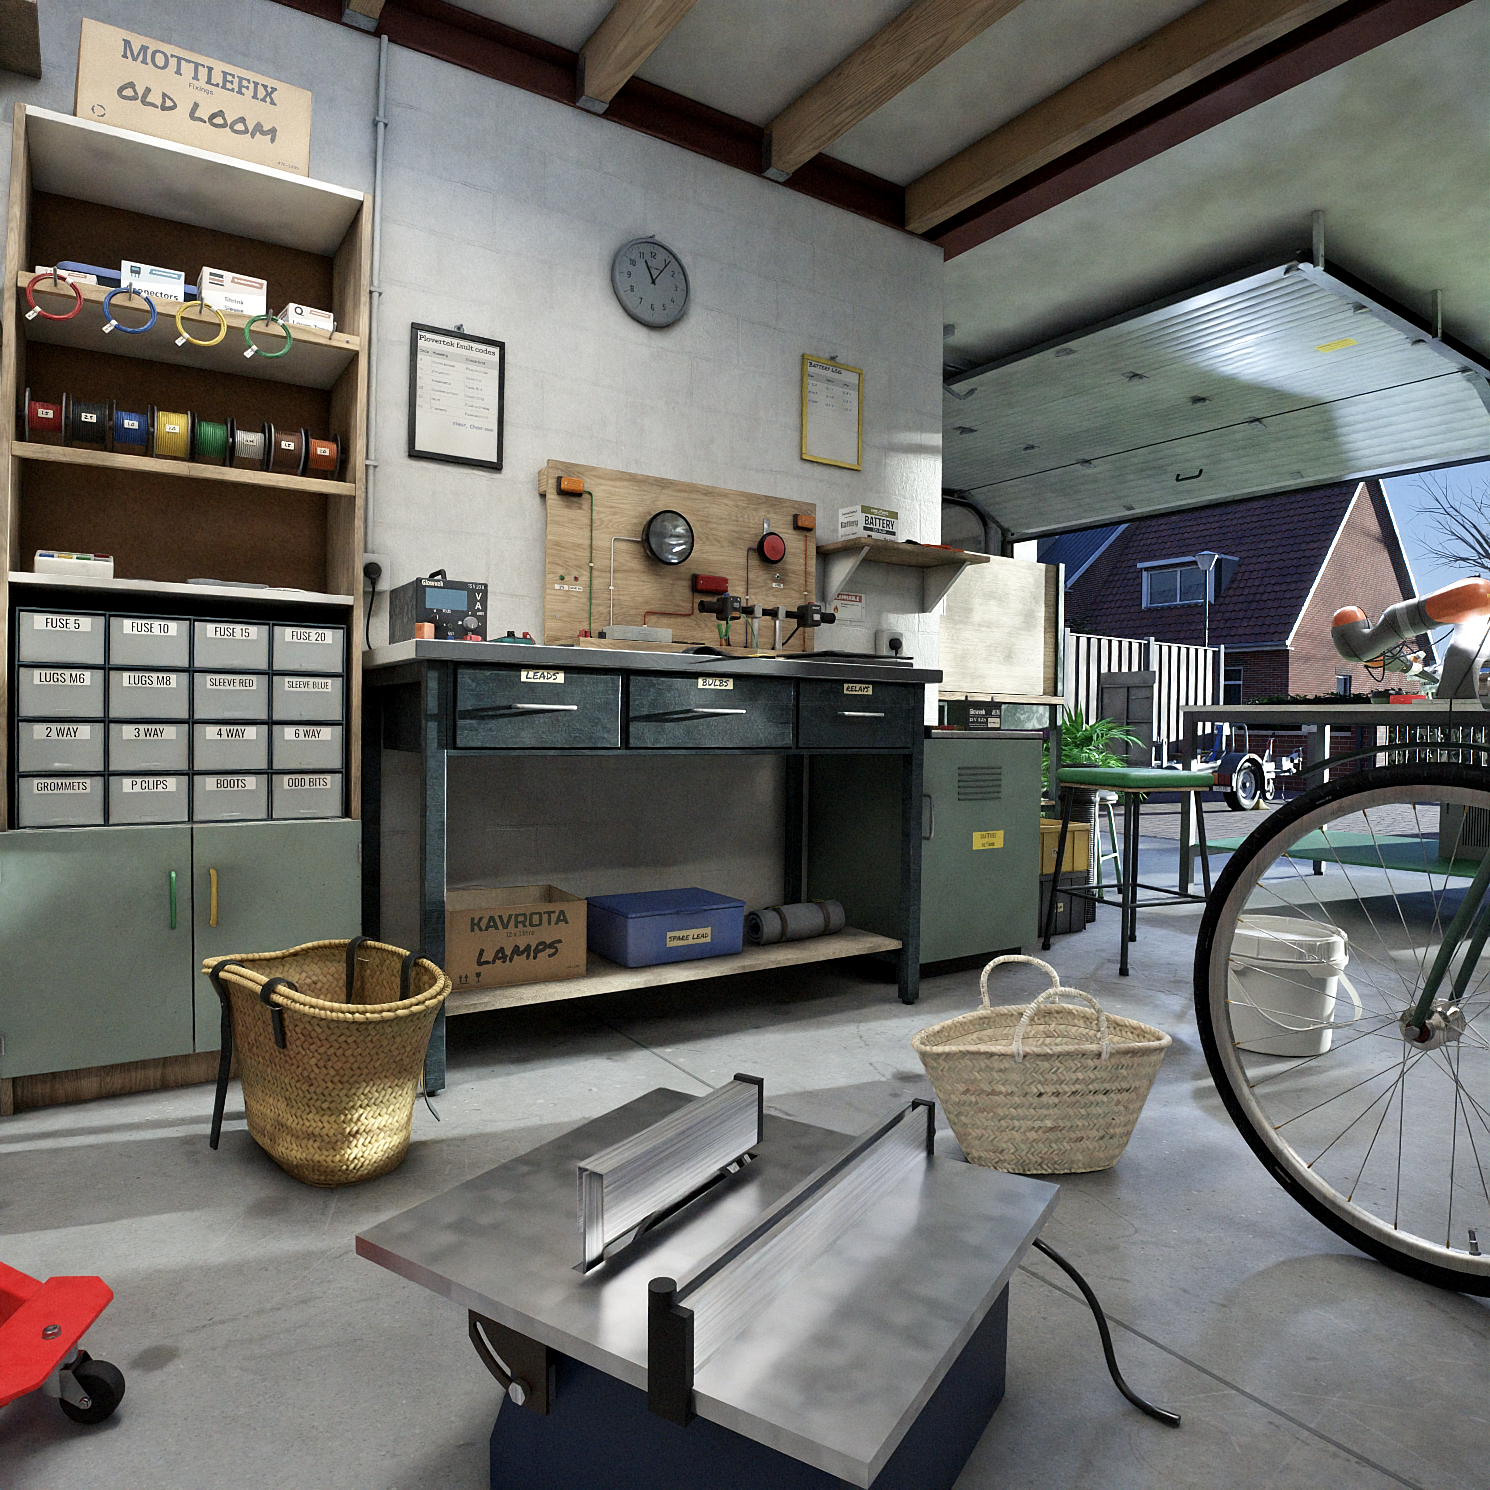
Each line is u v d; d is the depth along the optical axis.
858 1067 2.100
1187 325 3.997
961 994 2.688
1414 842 4.417
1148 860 5.497
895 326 3.273
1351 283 3.492
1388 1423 0.990
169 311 1.818
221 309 1.868
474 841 2.522
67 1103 1.789
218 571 2.169
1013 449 5.893
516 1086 1.956
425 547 2.434
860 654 2.464
